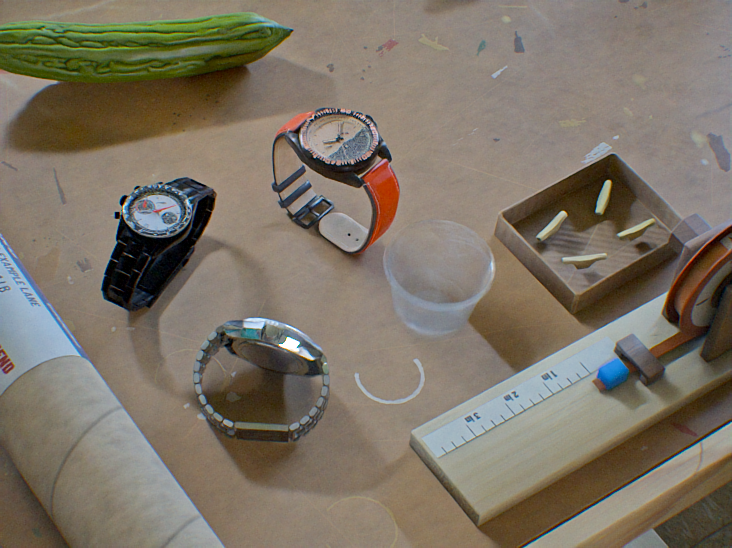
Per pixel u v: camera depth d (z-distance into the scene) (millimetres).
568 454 961
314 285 1031
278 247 1046
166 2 1161
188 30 1099
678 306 984
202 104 1109
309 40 1151
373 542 932
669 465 977
